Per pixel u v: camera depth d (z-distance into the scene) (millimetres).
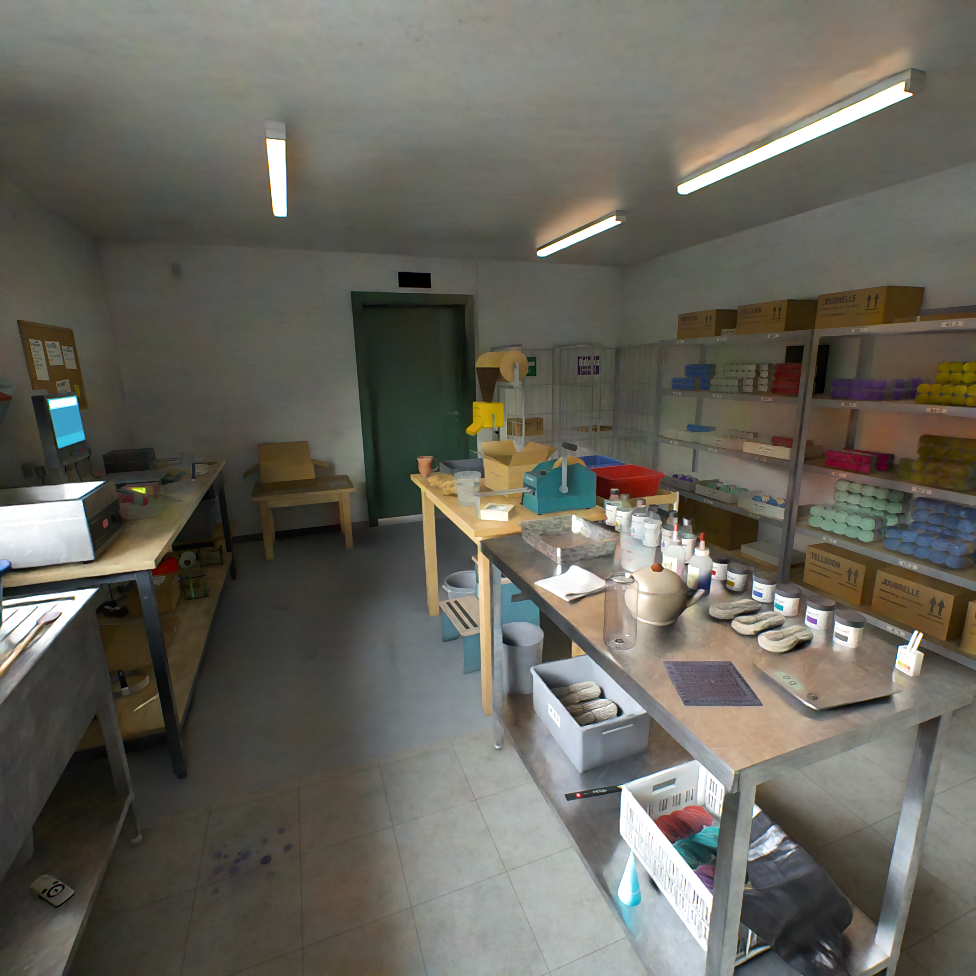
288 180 2792
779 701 1007
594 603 1430
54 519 1722
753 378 3784
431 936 1459
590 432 4875
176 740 1997
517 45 1644
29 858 1484
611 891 1368
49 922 1318
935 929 1452
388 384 5142
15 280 2674
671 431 4423
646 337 5302
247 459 4648
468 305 5026
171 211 3299
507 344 5264
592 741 1744
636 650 1194
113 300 4062
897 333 3117
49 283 3064
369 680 2652
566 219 3657
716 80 1872
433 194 3066
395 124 2167
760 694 1029
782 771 884
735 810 890
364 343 4774
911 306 2874
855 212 3278
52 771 1227
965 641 2600
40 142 2273
